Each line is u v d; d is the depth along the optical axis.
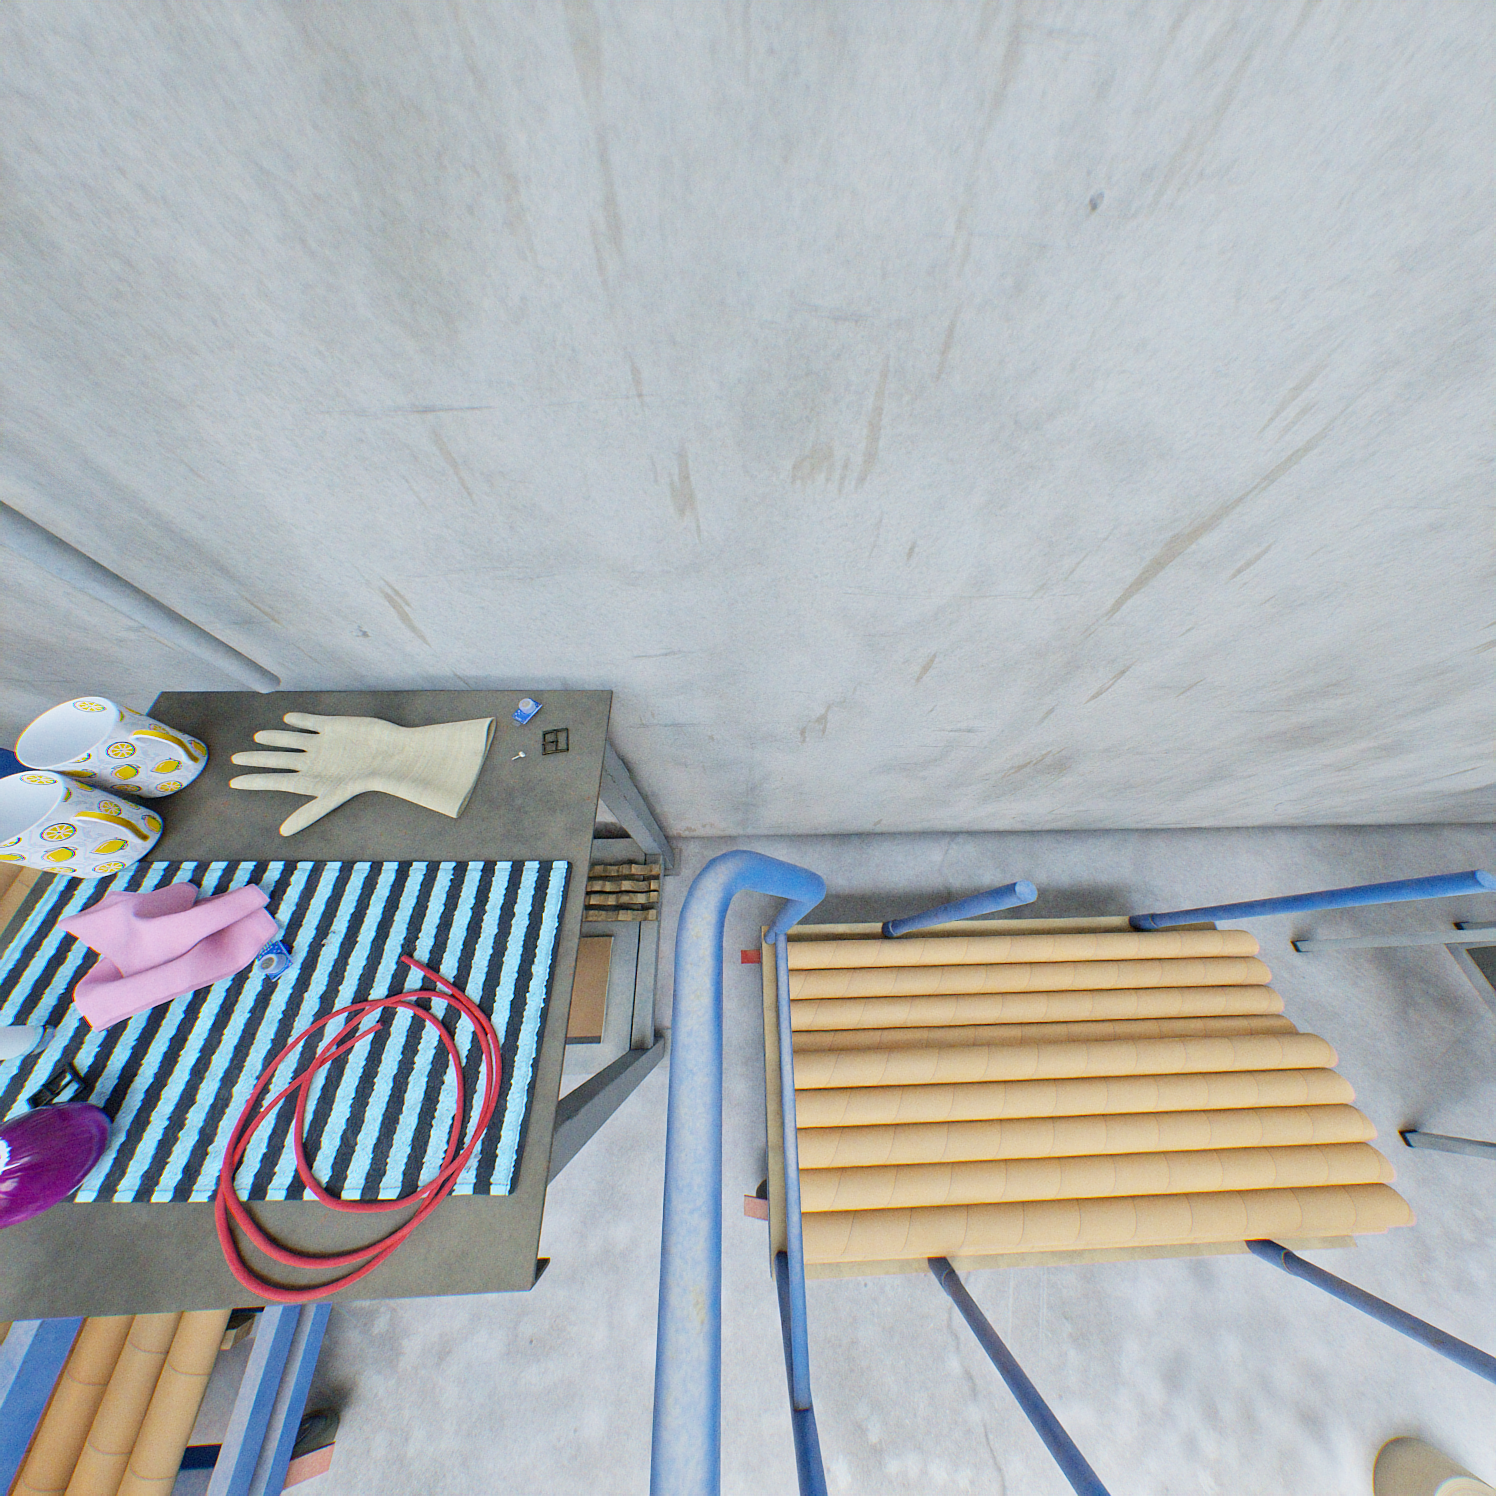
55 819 0.390
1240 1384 0.872
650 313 0.267
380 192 0.224
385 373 0.290
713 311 0.267
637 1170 0.980
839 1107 0.782
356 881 0.450
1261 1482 0.820
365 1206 0.346
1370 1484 0.823
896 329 0.277
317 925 0.432
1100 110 0.208
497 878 0.456
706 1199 0.199
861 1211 0.739
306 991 0.408
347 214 0.230
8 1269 0.329
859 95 0.203
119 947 0.401
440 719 0.538
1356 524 0.413
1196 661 0.597
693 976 0.235
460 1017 0.403
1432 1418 0.861
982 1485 0.808
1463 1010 1.174
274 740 0.504
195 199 0.224
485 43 0.189
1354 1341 0.903
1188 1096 0.806
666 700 0.648
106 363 0.282
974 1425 0.838
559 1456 0.806
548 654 0.548
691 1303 0.183
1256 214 0.238
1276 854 1.343
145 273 0.247
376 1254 0.338
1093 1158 0.777
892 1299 0.907
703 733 0.740
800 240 0.242
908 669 0.596
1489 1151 0.956
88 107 0.200
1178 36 0.192
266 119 0.204
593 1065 0.901
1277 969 1.203
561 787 0.506
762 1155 0.998
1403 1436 0.850
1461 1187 1.015
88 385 0.292
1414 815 1.308
